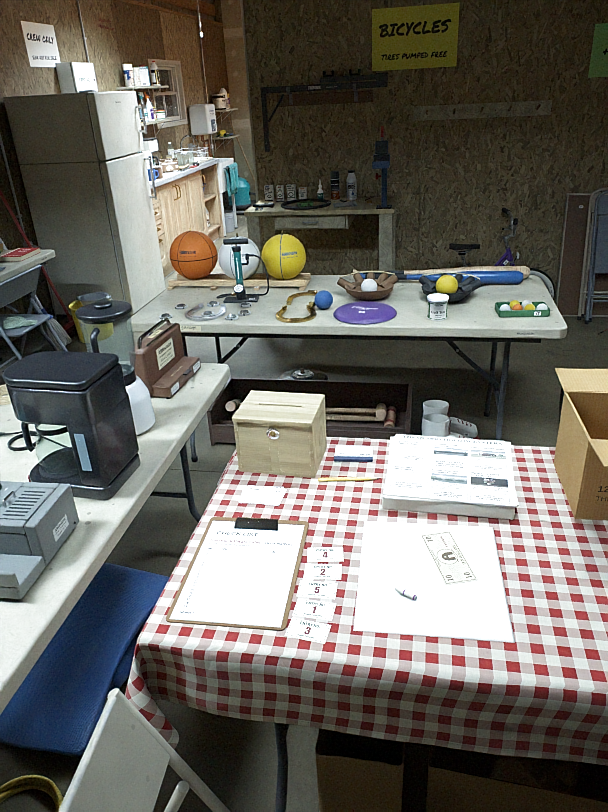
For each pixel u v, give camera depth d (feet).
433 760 5.509
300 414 5.065
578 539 4.343
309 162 15.290
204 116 26.050
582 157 14.198
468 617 3.761
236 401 11.128
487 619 3.740
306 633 3.715
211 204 24.849
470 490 4.690
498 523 4.541
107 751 3.243
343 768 4.268
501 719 3.464
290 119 14.928
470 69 13.813
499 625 3.696
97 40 18.983
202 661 3.689
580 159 14.223
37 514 4.286
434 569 4.144
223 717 6.005
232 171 24.954
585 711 3.312
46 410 4.760
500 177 14.685
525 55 13.516
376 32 13.810
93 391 4.703
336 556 4.307
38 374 4.765
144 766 3.425
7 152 15.140
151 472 5.399
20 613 3.989
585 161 14.223
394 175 15.079
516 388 11.970
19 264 12.529
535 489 4.889
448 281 8.913
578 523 4.497
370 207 14.032
